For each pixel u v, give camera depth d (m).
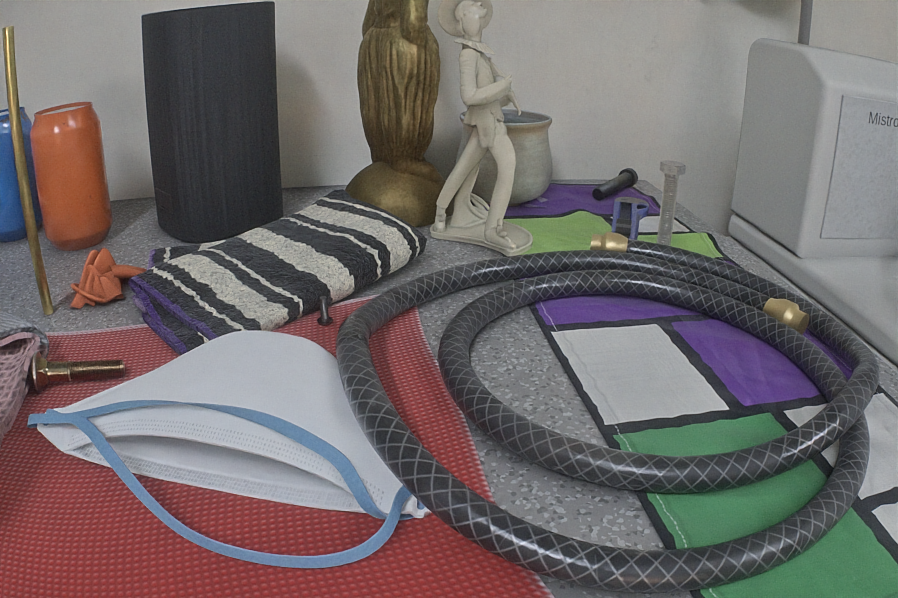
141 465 0.277
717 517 0.259
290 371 0.302
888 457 0.287
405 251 0.471
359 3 0.621
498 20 0.648
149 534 0.243
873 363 0.315
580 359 0.379
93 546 0.232
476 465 0.293
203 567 0.230
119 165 0.648
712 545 0.226
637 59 0.685
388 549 0.246
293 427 0.267
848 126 0.474
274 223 0.473
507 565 0.239
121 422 0.276
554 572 0.222
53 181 0.489
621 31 0.670
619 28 0.668
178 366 0.306
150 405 0.282
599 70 0.685
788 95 0.509
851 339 0.358
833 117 0.471
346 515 0.262
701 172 0.753
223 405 0.271
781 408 0.331
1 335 0.339
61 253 0.520
